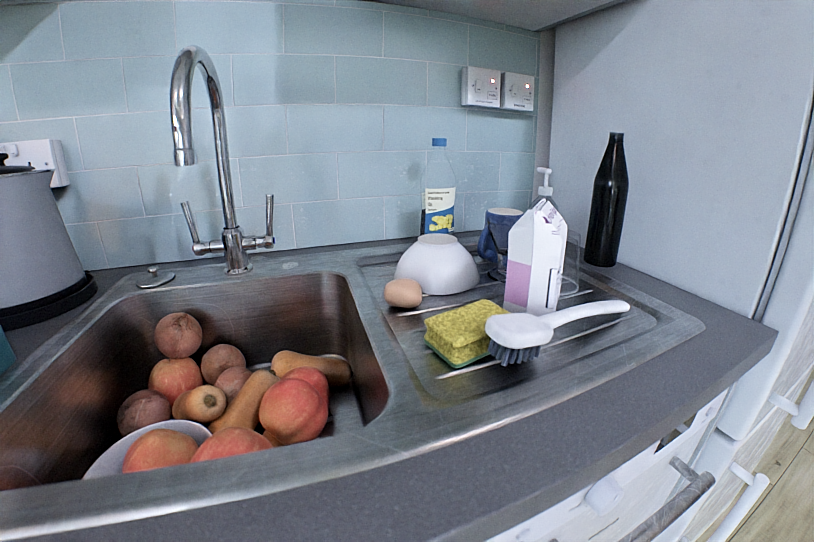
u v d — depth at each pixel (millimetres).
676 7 446
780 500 816
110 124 477
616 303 416
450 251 518
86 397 316
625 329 395
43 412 251
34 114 420
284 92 583
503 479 204
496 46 713
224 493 178
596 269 590
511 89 723
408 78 664
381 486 199
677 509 323
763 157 373
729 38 384
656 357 329
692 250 492
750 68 367
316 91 605
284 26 545
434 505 186
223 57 521
